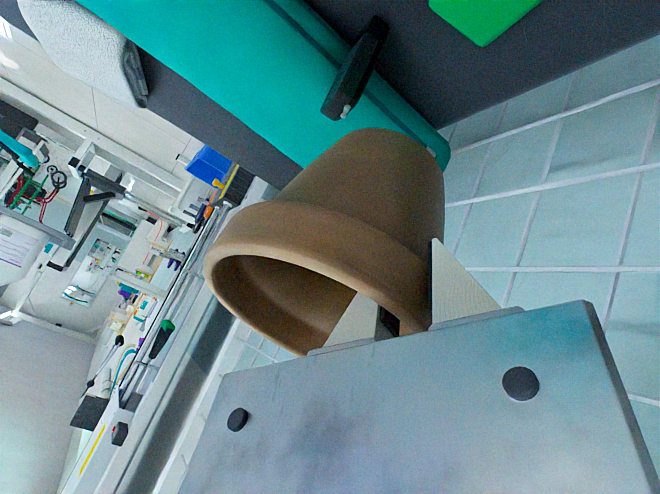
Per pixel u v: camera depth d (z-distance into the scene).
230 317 1.436
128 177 4.214
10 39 2.235
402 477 0.074
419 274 0.141
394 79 0.477
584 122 0.533
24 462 3.133
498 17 0.325
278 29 0.406
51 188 7.938
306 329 0.229
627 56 0.526
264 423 0.102
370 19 0.404
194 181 3.016
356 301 0.148
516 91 0.422
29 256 0.947
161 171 3.347
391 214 0.158
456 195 0.687
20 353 5.771
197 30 0.401
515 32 0.361
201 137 0.884
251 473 0.093
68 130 3.397
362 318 0.140
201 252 1.419
